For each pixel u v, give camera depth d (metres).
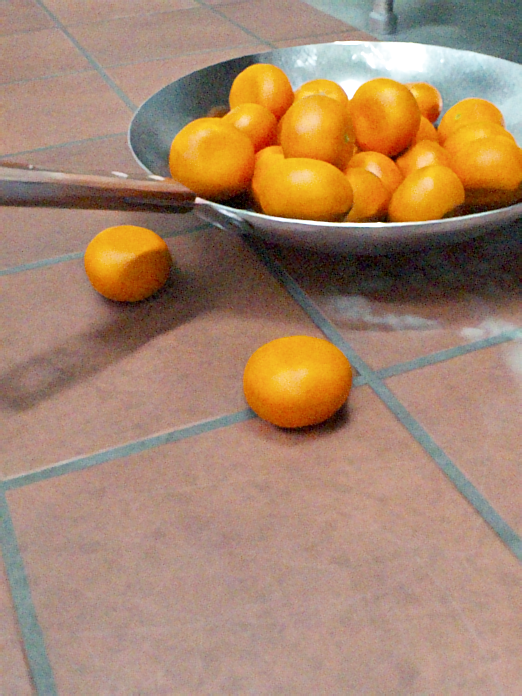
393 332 0.482
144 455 0.403
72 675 0.306
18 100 0.820
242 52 0.929
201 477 0.390
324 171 0.452
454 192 0.503
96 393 0.442
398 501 0.376
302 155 0.479
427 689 0.299
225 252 0.561
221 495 0.381
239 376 0.452
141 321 0.496
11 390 0.446
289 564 0.348
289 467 0.395
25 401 0.438
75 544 0.358
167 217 0.604
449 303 0.506
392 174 0.539
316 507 0.374
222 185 0.510
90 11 1.105
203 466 0.396
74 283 0.533
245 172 0.515
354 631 0.320
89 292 0.524
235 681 0.304
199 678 0.305
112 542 0.359
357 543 0.356
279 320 0.494
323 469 0.393
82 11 1.106
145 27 1.028
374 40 0.960
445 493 0.379
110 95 0.823
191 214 0.607
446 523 0.364
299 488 0.383
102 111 0.786
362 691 0.299
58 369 0.460
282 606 0.331
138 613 0.329
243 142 0.514
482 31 0.989
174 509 0.374
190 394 0.440
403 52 0.690
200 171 0.505
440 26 1.007
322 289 0.521
